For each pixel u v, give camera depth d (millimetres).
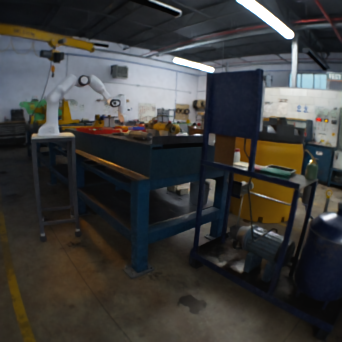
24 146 7940
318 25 4526
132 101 10971
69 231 2311
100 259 1891
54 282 1527
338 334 1021
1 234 2054
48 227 2342
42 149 7484
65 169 3460
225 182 2191
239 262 1775
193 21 6868
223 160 1601
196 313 1354
